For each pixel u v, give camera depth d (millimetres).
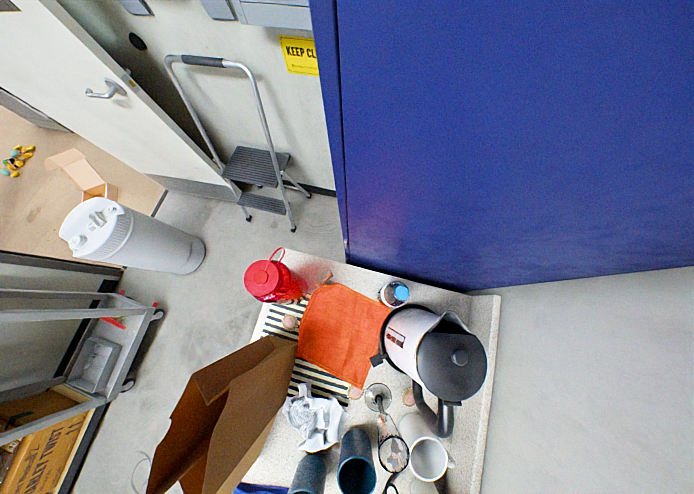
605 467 190
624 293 216
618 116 80
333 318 502
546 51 69
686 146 82
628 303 210
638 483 164
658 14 53
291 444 427
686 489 139
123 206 960
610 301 228
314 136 1029
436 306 507
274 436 432
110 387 1128
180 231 1316
